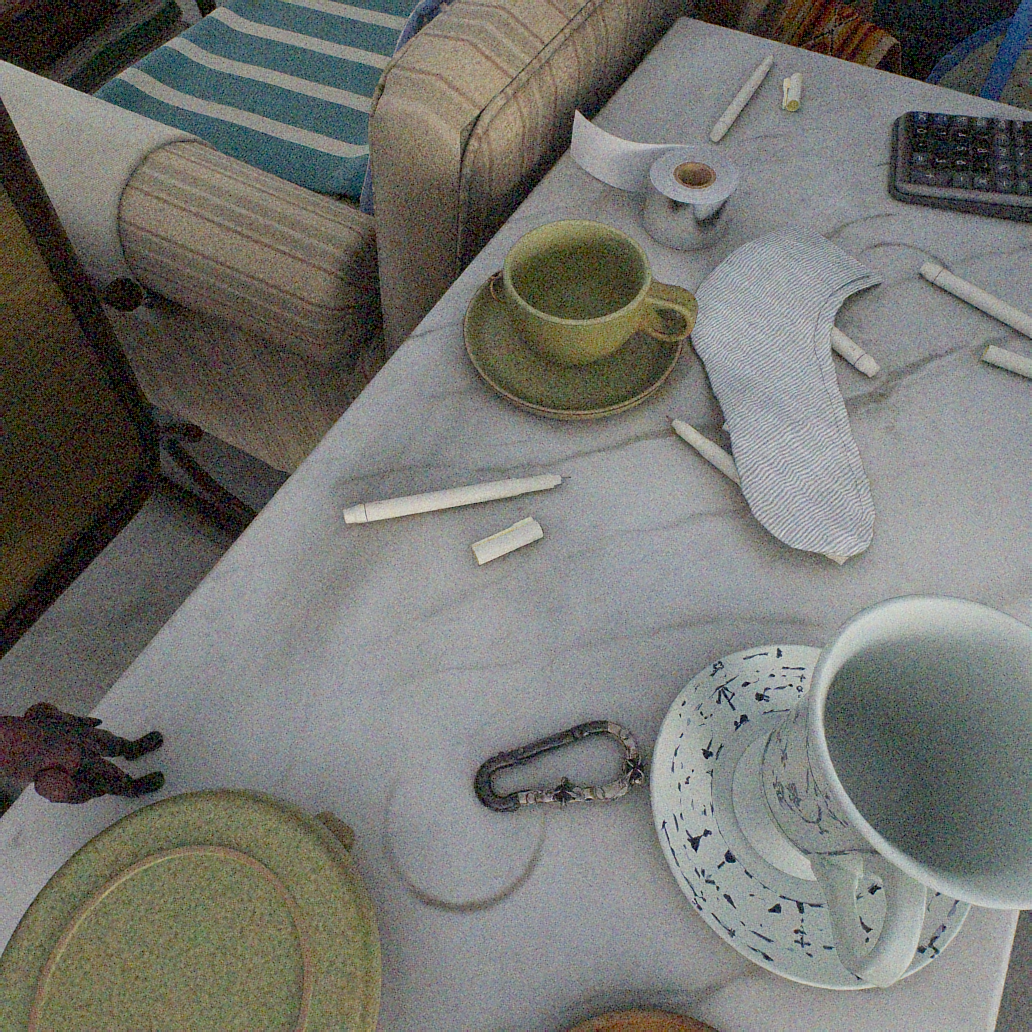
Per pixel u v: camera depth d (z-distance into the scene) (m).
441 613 0.377
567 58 0.534
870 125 0.572
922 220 0.517
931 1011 0.291
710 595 0.380
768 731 0.339
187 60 1.163
